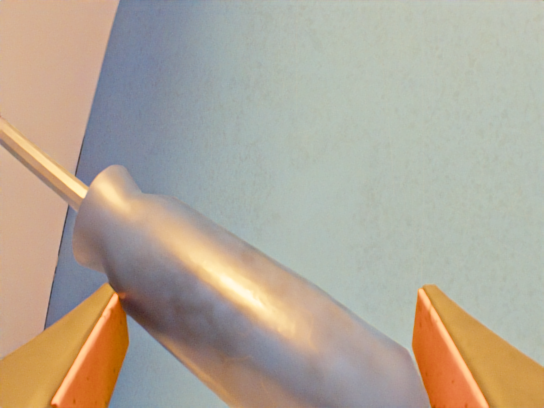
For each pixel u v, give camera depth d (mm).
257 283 98
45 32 334
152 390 328
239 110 282
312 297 98
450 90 203
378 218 224
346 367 90
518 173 183
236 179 282
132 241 102
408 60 216
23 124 349
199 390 297
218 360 95
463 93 199
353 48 235
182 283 98
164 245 101
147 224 104
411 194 214
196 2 309
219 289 96
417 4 213
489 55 191
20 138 126
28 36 325
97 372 91
